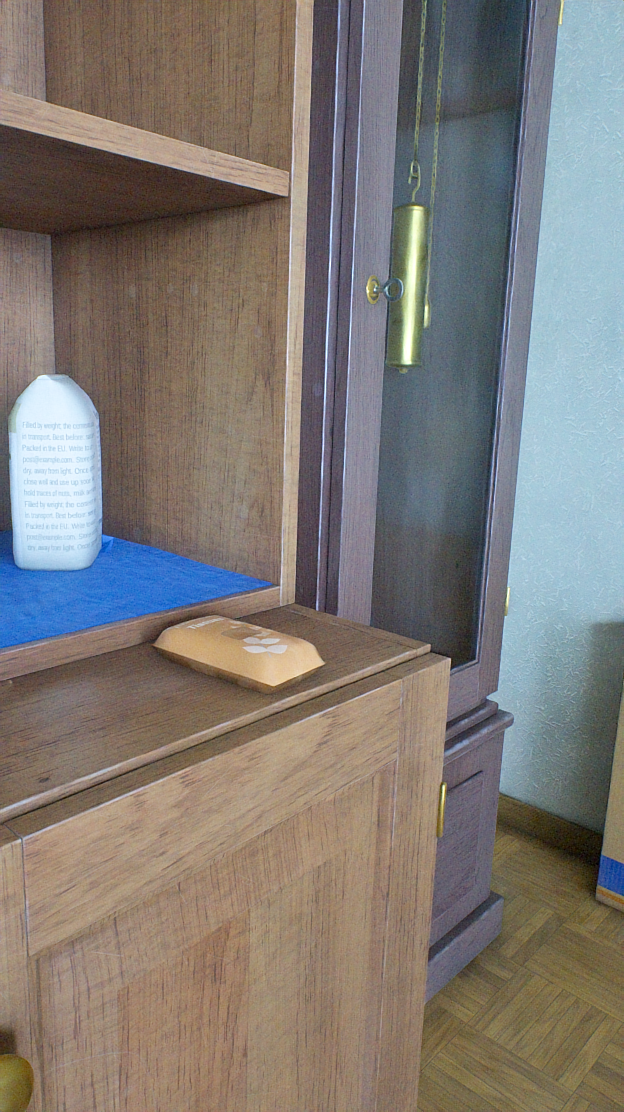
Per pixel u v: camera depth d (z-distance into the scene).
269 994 0.500
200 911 0.446
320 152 0.810
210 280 0.685
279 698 0.494
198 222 0.685
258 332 0.655
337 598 0.897
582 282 1.412
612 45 1.325
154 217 0.716
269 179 0.597
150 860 0.406
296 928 0.509
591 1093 1.044
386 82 0.808
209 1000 0.460
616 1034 1.140
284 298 0.631
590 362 1.422
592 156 1.371
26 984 0.363
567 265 1.426
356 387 0.855
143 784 0.397
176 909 0.434
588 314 1.413
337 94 0.789
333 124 0.795
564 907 1.410
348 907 0.551
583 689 1.518
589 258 1.398
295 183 0.612
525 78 0.995
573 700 1.535
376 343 0.867
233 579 0.692
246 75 0.625
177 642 0.538
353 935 0.565
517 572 1.577
